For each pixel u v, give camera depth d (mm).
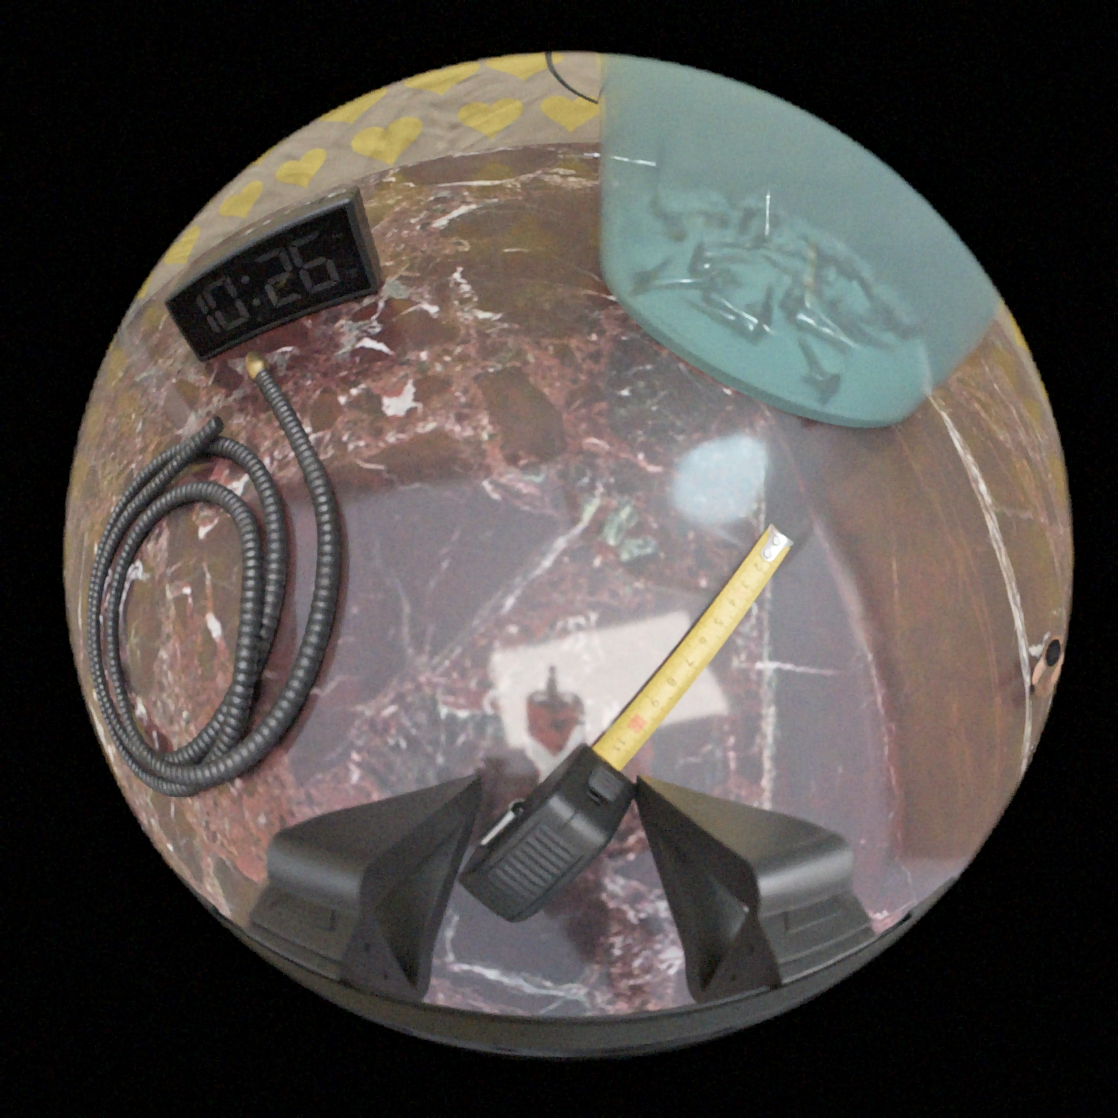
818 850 57
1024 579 186
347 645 167
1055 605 179
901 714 160
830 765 154
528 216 279
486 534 186
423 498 191
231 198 256
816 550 187
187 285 160
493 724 159
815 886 52
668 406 212
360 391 213
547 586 179
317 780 147
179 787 128
